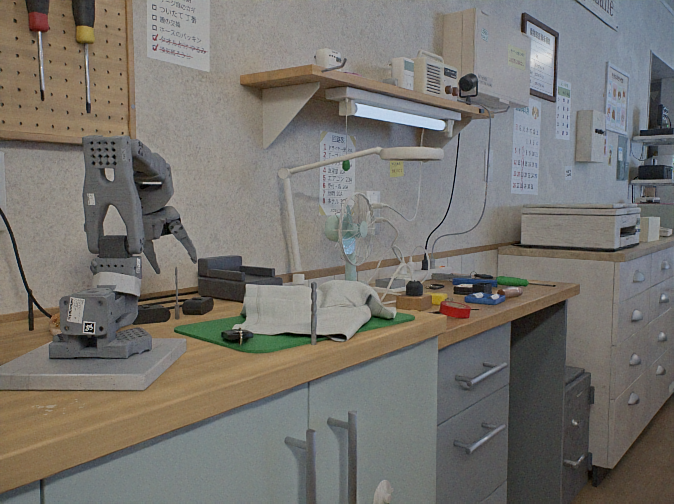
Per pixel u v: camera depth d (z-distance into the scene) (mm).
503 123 2459
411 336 962
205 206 1292
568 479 2088
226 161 1331
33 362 683
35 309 1023
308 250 1561
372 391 911
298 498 791
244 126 1366
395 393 963
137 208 758
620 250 2324
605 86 3511
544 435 1875
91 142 739
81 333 685
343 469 865
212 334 877
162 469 621
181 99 1230
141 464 601
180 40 1220
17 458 492
